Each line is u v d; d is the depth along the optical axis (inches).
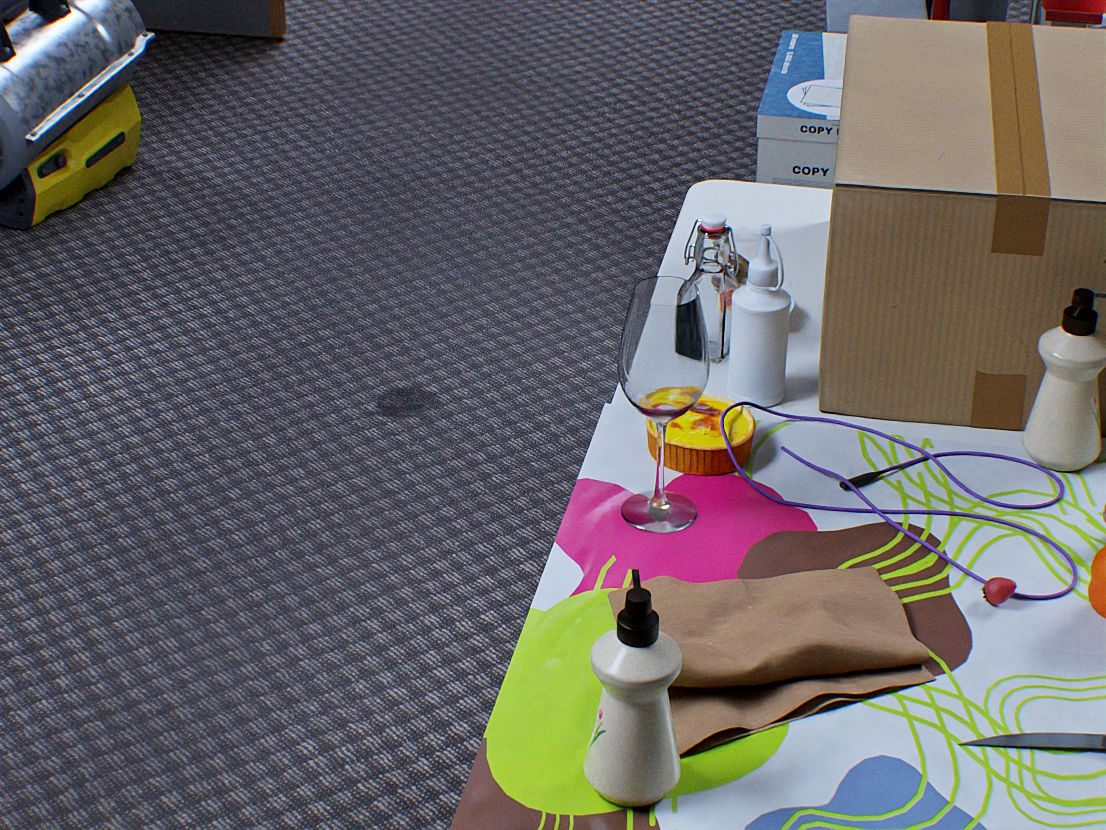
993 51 91.98
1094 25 169.38
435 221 168.30
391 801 109.80
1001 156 82.50
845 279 82.26
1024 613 73.95
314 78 193.42
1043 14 165.48
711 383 87.46
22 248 163.50
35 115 161.22
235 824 108.19
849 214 80.91
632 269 161.54
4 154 159.88
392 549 129.31
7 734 114.06
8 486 134.86
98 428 140.99
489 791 65.73
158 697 116.88
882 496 80.22
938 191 79.99
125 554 128.57
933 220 80.56
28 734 114.08
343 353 149.98
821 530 78.22
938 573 75.95
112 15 168.85
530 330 153.14
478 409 143.59
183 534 130.46
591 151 180.18
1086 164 82.02
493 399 144.75
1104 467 82.13
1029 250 80.57
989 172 81.32
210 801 109.66
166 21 201.43
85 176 168.80
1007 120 85.52
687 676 68.38
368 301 156.68
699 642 71.92
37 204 165.08
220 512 132.58
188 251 163.35
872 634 71.77
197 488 134.89
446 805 109.58
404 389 145.77
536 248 164.41
